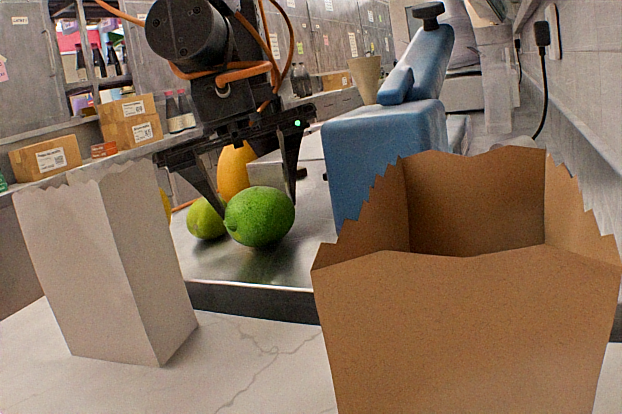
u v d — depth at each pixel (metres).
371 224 0.104
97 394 0.229
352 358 0.079
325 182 0.637
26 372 0.256
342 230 0.088
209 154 2.252
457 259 0.069
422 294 0.072
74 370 0.256
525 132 0.769
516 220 0.137
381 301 0.073
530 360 0.070
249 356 0.253
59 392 0.233
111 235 0.225
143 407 0.215
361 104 4.585
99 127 1.921
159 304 0.260
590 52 0.363
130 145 1.806
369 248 0.102
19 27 1.470
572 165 0.463
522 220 0.137
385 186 0.130
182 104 2.215
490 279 0.068
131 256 0.241
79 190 0.223
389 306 0.073
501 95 1.066
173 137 2.033
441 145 0.368
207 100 0.323
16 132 1.494
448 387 0.078
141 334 0.246
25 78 1.518
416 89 0.421
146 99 1.892
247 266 0.386
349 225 0.091
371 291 0.073
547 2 0.639
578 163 0.418
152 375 0.244
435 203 0.146
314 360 0.240
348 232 0.091
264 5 3.198
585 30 0.371
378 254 0.071
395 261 0.071
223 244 0.451
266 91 0.617
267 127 0.428
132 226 0.249
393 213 0.137
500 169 0.133
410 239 0.157
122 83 2.355
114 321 0.249
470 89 1.095
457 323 0.073
